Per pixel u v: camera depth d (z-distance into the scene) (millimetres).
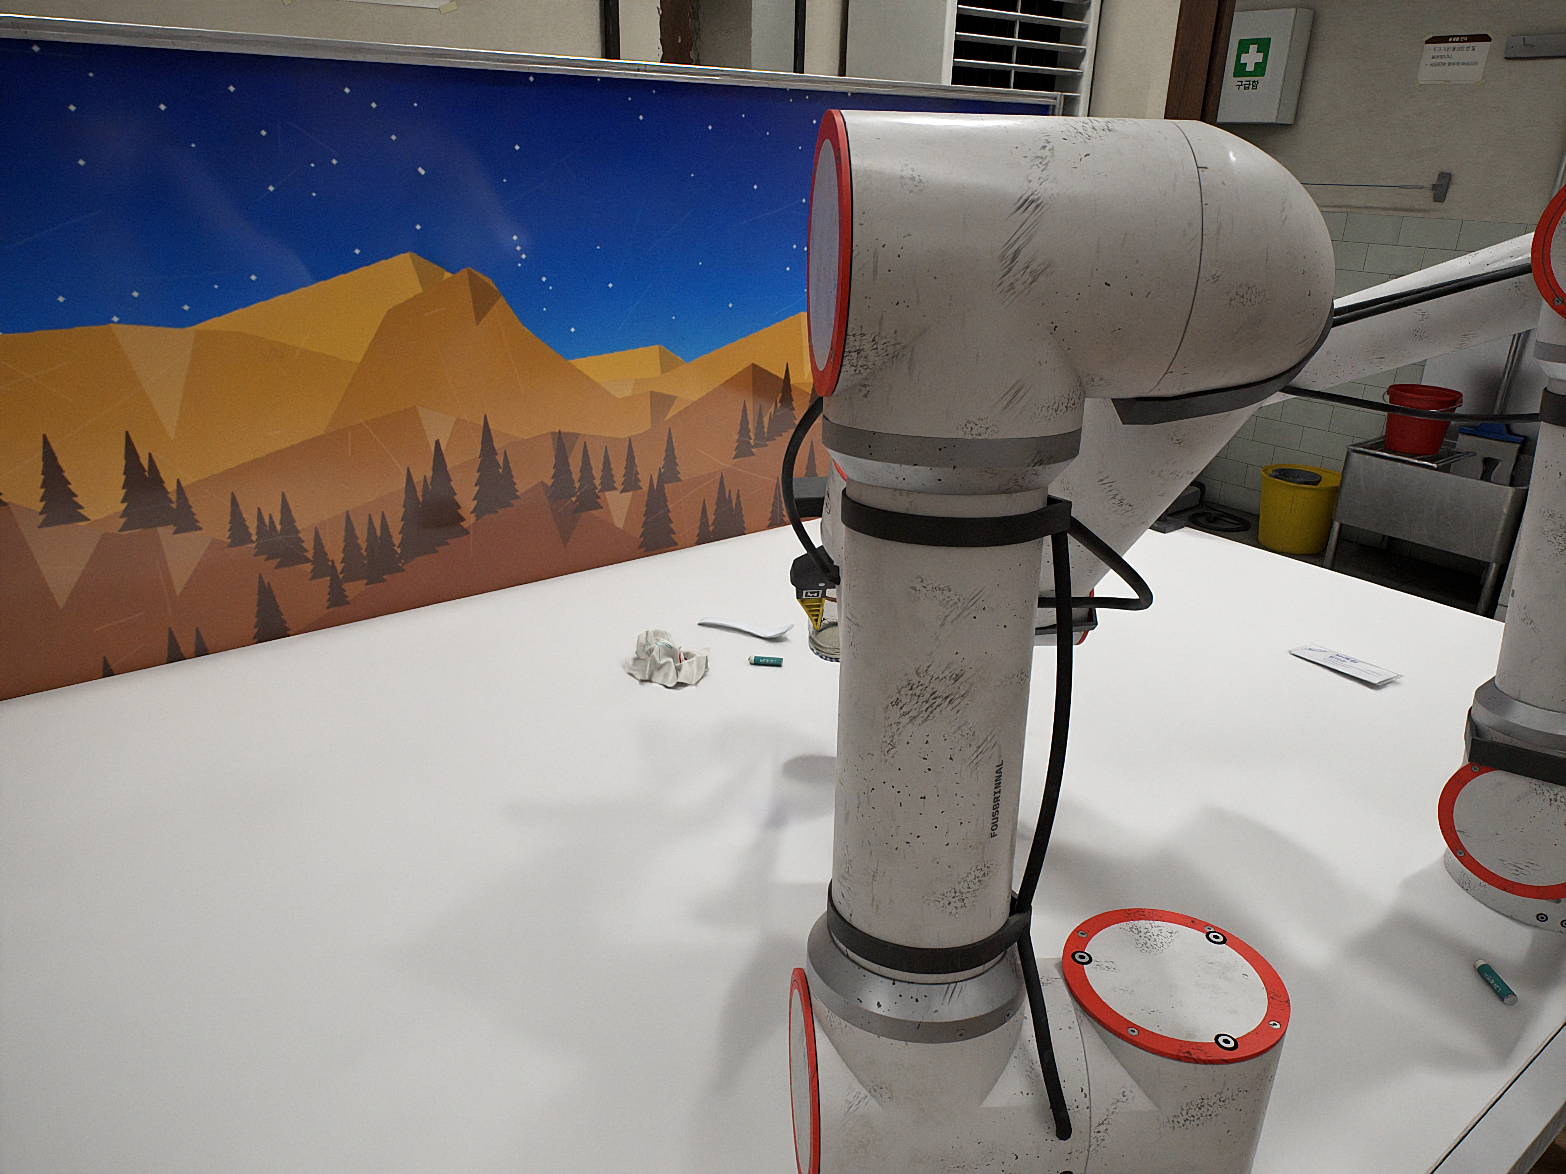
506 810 1110
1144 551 1881
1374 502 3781
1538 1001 895
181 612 1386
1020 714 516
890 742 507
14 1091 774
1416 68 3849
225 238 1287
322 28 1930
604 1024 845
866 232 419
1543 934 973
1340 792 1182
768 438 1873
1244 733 1297
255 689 1336
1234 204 432
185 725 1251
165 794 1121
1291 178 459
